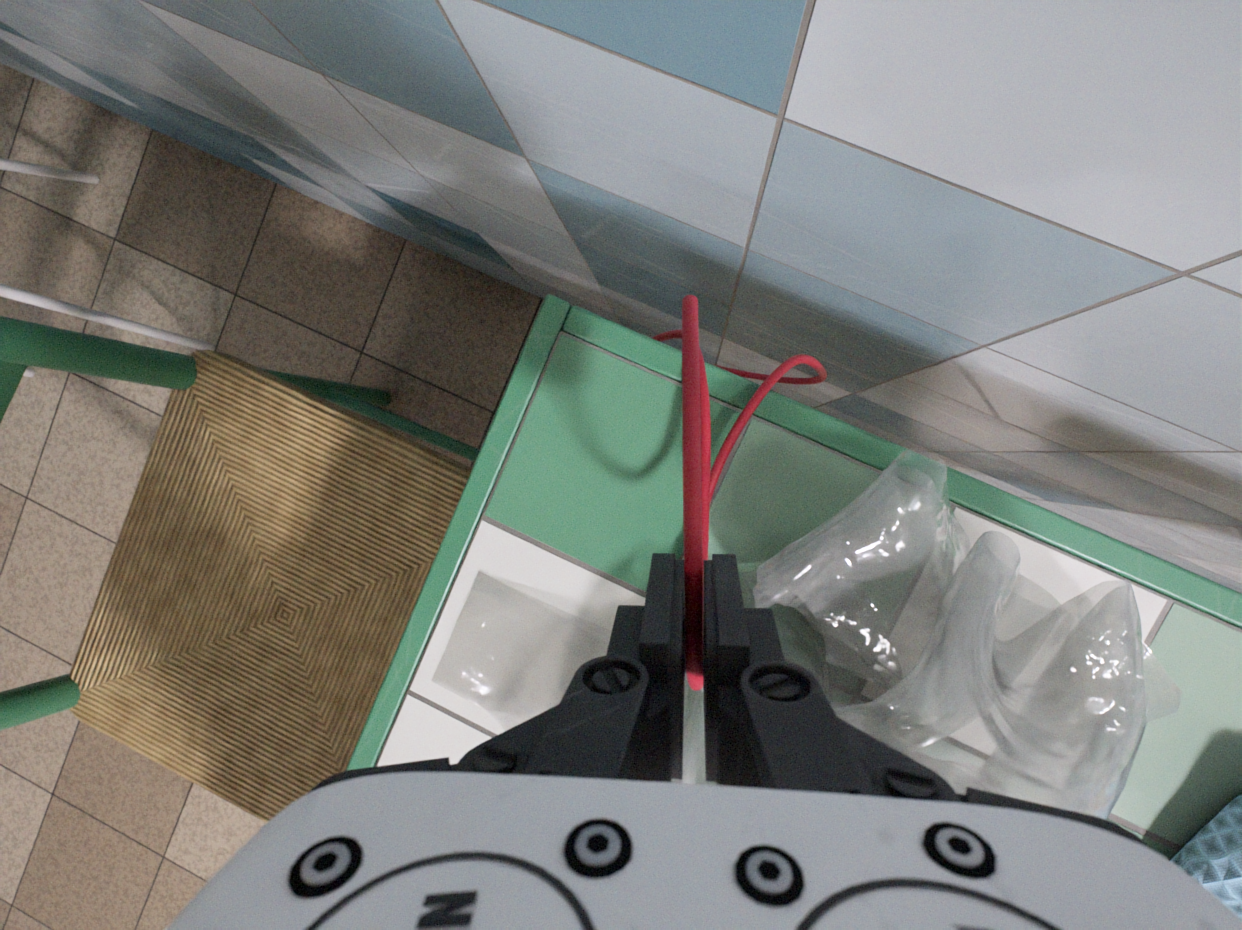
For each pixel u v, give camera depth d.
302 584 0.602
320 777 0.604
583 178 0.384
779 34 0.188
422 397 1.037
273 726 0.609
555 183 0.416
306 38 0.358
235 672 0.614
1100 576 0.234
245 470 0.597
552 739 0.086
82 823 1.168
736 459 0.249
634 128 0.289
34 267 1.117
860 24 0.171
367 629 0.592
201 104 0.678
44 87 1.095
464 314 1.020
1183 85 0.147
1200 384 0.291
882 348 0.457
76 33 0.607
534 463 0.260
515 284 0.981
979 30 0.156
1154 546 0.766
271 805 0.609
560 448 0.258
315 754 0.604
